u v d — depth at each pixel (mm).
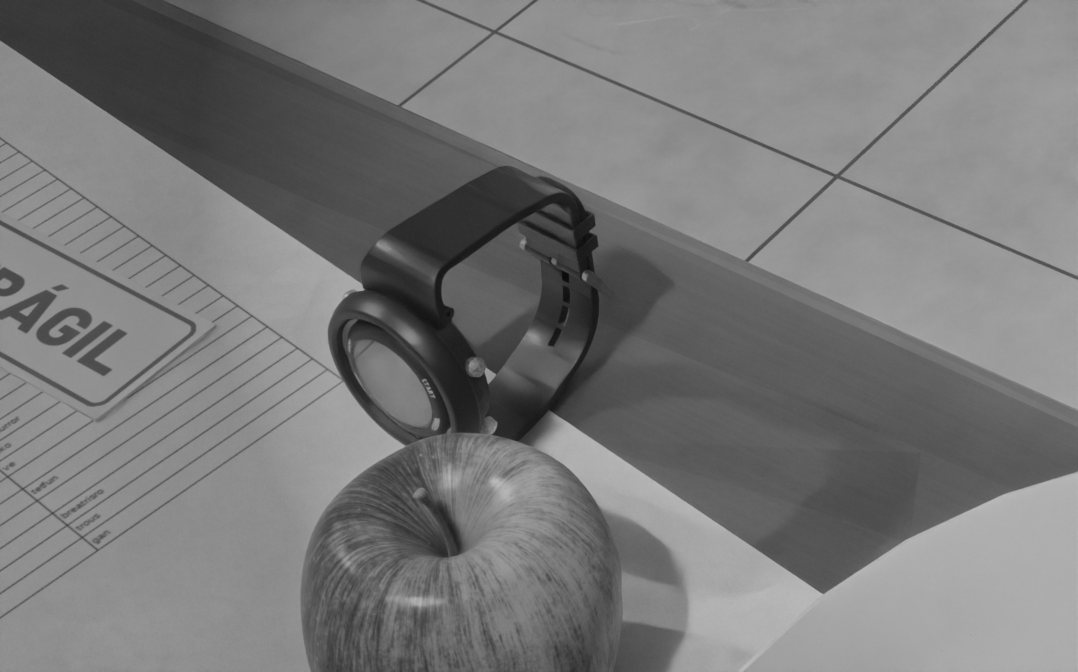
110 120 862
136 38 896
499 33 2155
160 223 824
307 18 2179
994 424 749
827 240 1955
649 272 801
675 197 1997
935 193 1990
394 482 648
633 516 726
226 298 797
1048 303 1897
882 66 2107
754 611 700
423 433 715
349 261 809
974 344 1869
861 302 1904
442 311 693
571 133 2057
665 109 2075
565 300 761
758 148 2036
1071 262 1929
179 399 766
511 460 650
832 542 718
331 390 766
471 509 648
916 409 754
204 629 701
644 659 689
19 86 877
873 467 738
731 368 769
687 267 802
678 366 771
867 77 2097
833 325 781
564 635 633
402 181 836
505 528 635
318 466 744
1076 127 2042
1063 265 1927
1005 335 1874
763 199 1992
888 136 2042
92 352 779
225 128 859
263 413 760
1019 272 1923
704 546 717
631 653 690
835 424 751
